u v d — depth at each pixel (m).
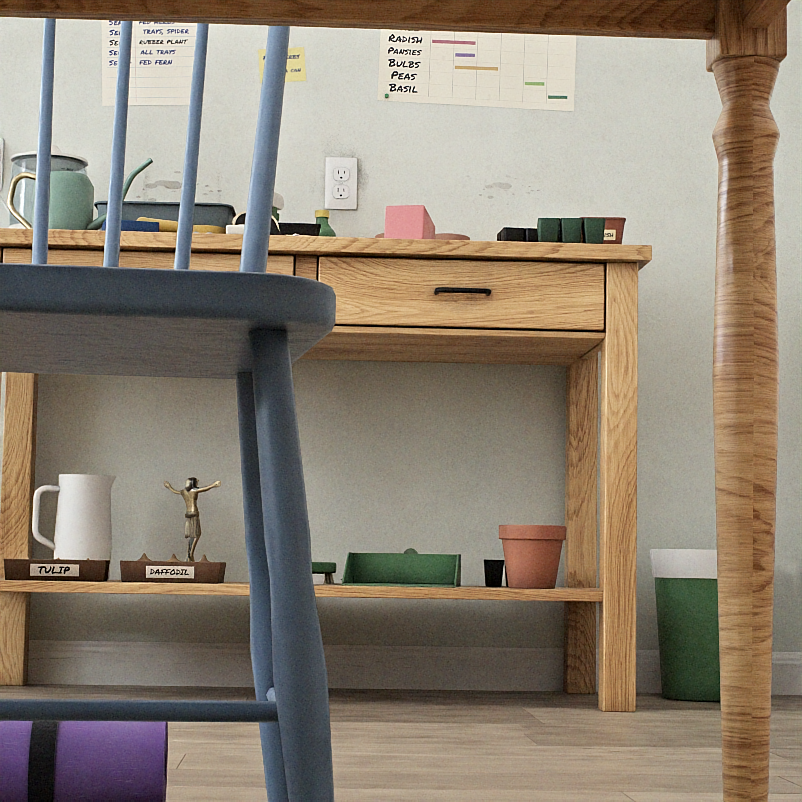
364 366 3.905
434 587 3.410
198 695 3.554
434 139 3.957
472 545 3.883
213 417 3.879
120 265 3.350
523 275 3.387
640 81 3.992
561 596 3.348
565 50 3.989
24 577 3.395
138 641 3.829
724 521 1.251
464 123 3.964
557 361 3.785
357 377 3.902
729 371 1.254
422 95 3.963
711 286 3.960
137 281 1.166
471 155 3.958
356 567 3.651
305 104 3.949
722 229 1.271
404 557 3.644
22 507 3.757
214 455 3.872
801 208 3.986
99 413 3.867
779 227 3.979
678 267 3.960
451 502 3.889
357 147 3.947
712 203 3.976
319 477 3.879
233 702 1.351
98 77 3.931
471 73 3.973
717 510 1.260
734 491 1.246
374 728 2.910
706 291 3.958
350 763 2.395
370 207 3.937
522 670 3.852
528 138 3.968
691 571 3.629
